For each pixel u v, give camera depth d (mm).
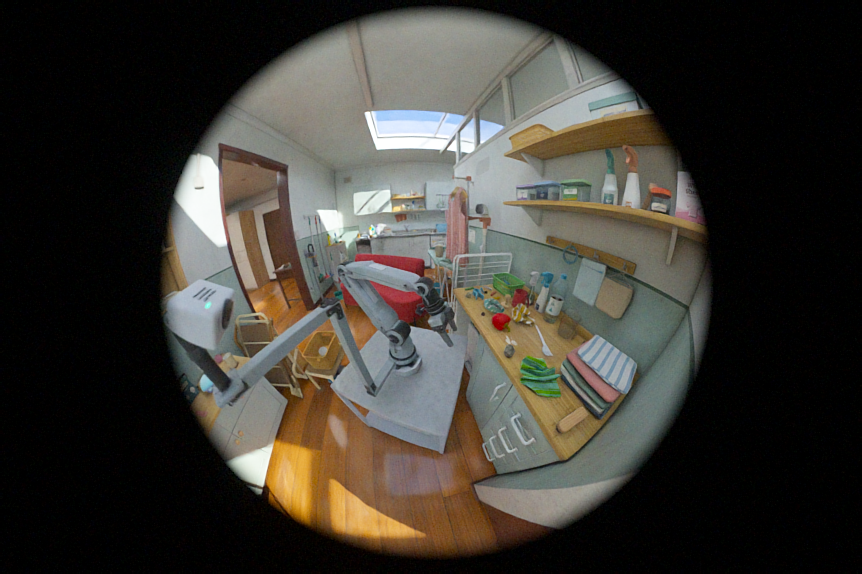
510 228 1112
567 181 452
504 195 1098
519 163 839
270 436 439
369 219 3608
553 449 221
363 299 570
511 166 925
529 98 809
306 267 2072
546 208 691
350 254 3854
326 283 2763
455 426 866
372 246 3375
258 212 2586
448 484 486
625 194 248
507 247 1189
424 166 3351
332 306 324
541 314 781
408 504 359
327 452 569
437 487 469
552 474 148
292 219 1647
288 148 1186
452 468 584
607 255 431
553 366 466
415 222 3903
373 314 587
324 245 2732
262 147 751
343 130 1407
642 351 265
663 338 187
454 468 584
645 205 208
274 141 888
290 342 213
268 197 2547
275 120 649
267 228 2867
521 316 717
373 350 805
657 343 208
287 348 205
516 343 607
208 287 77
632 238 312
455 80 749
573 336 588
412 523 246
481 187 1414
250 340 735
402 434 712
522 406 403
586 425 231
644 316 278
